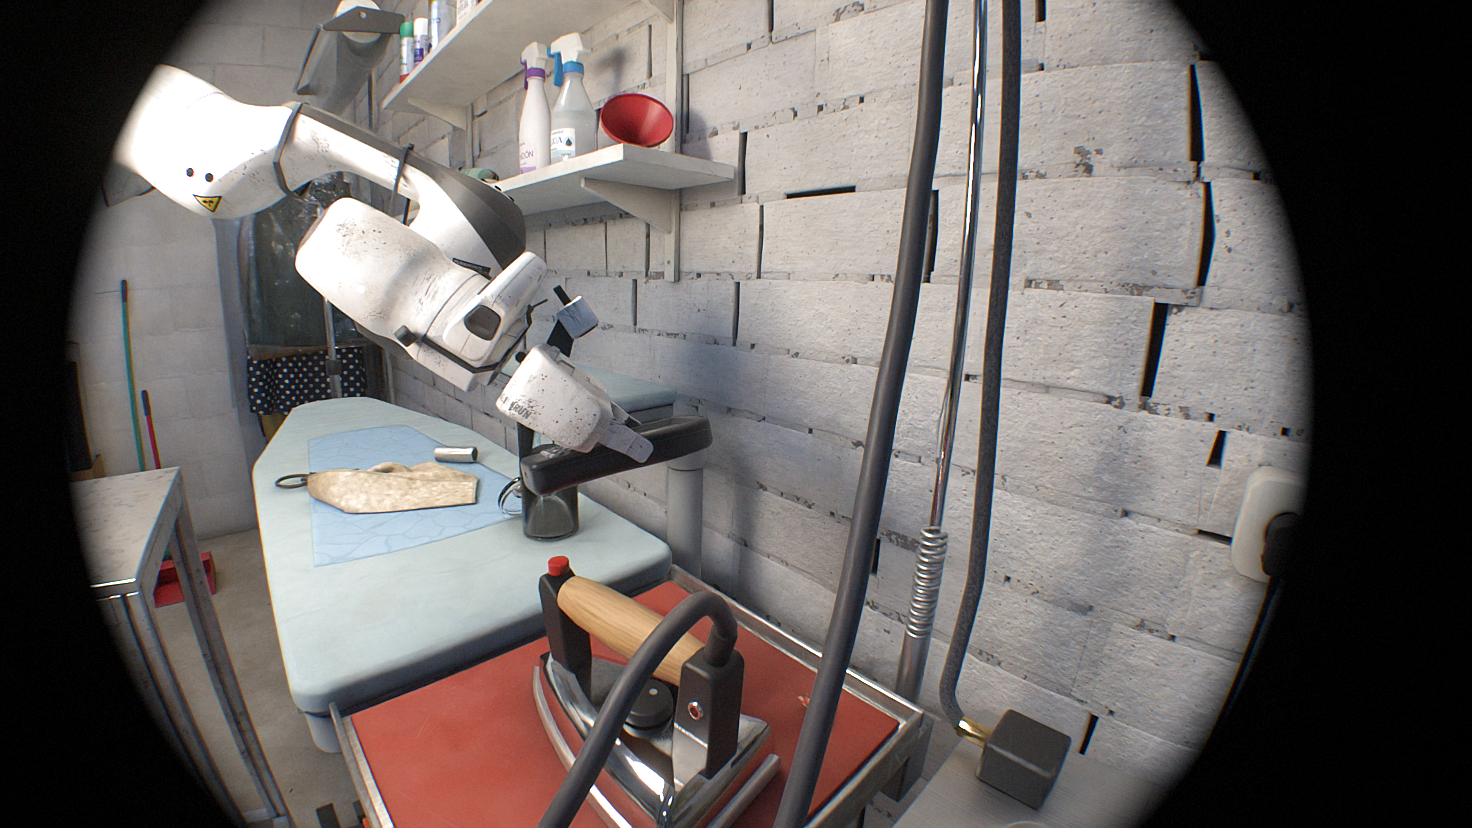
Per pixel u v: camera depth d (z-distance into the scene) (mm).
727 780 324
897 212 590
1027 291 502
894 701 427
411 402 2232
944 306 567
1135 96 404
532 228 1231
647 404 760
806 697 421
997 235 376
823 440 708
